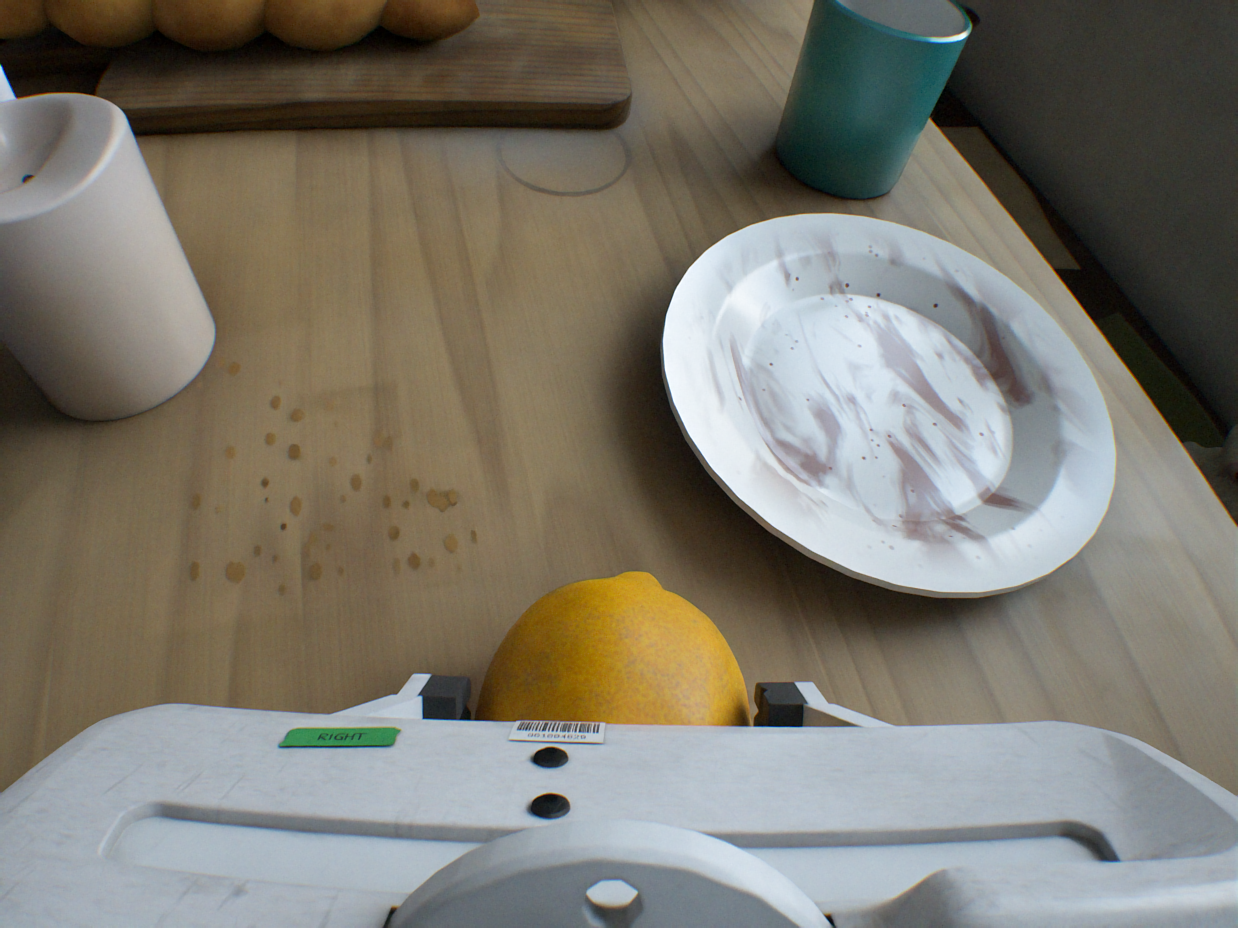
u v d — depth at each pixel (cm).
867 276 35.0
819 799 11.0
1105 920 6.7
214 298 31.4
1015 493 28.7
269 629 23.7
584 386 30.7
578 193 37.8
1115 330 81.4
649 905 7.5
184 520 25.4
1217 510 30.6
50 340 23.4
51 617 22.9
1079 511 27.2
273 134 38.3
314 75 38.7
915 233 35.5
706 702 17.3
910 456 29.9
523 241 35.3
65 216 20.6
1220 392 77.4
